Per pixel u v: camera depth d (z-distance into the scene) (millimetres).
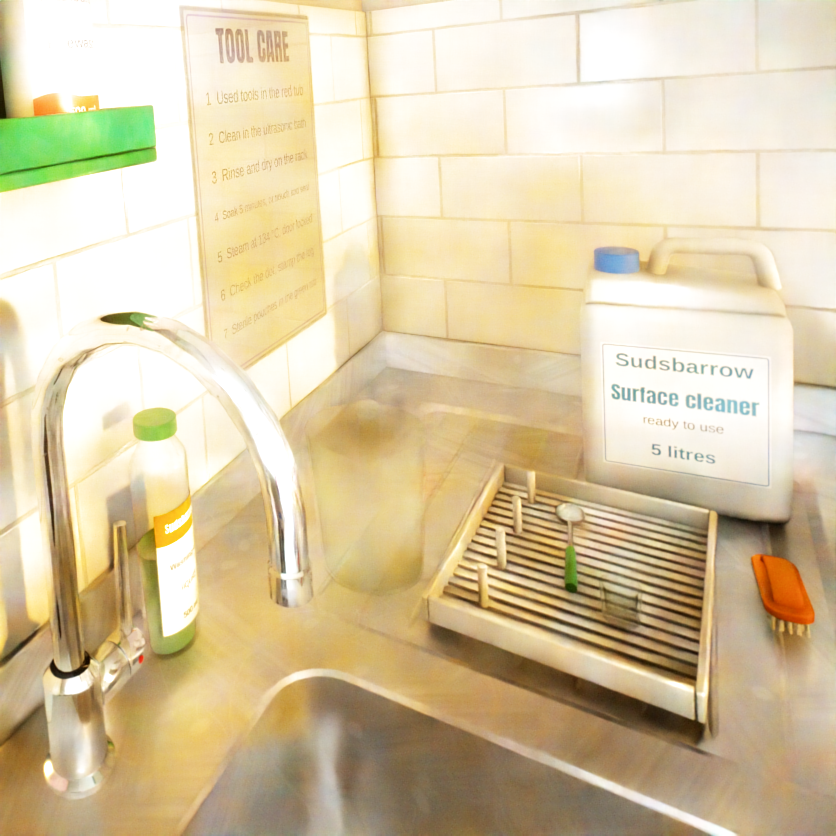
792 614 618
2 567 580
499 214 1127
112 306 690
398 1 1182
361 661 627
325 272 1074
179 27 782
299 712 619
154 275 743
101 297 678
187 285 790
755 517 766
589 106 1039
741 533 761
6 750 568
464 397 1116
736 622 643
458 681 599
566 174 1067
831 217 905
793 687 574
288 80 981
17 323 595
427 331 1215
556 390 1104
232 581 742
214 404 831
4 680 573
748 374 752
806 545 735
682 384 782
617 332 807
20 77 525
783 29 908
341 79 1128
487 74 1111
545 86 1068
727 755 523
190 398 792
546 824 529
